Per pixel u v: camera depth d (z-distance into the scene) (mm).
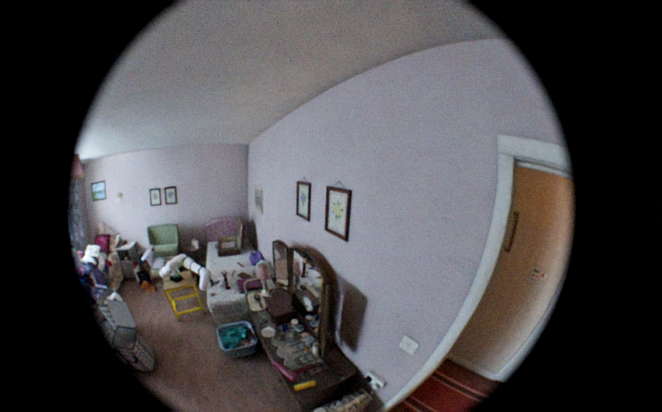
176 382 676
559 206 419
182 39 278
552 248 467
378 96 650
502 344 675
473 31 188
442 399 663
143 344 746
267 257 2428
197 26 249
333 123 936
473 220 396
